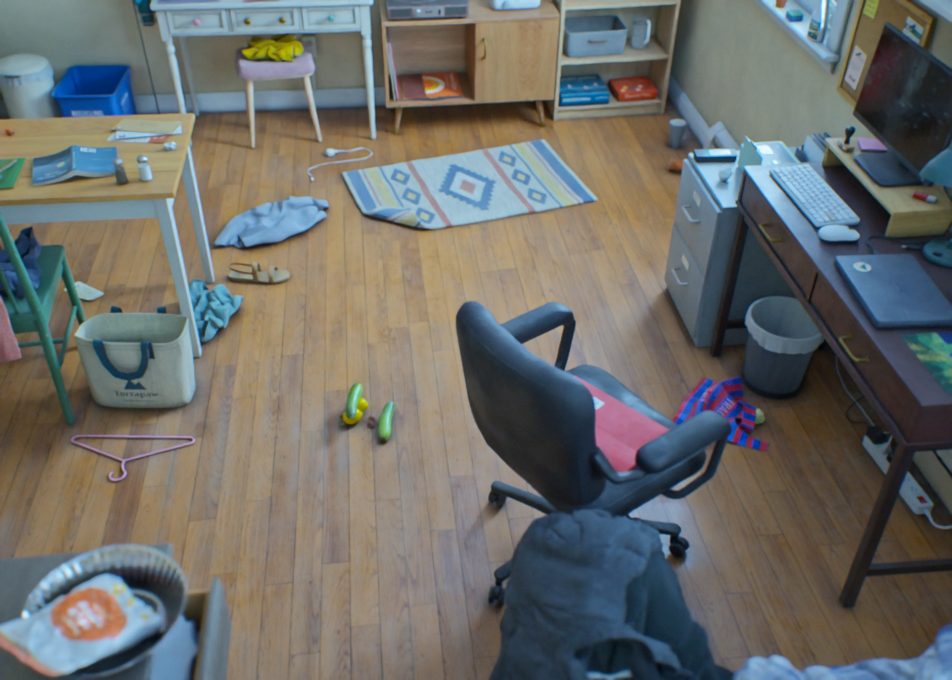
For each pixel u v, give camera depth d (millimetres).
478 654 2618
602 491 2321
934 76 2689
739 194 3242
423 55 5307
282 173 4835
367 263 4173
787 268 2918
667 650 1791
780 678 1716
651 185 4717
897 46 2861
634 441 2551
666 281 3942
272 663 2602
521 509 3029
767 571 2840
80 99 4886
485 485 3111
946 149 2455
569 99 5252
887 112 2909
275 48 4850
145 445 3273
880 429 3221
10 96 4909
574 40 5091
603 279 4064
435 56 5317
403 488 3102
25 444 3283
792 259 2880
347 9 4699
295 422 3357
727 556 2883
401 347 3695
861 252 2766
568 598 1841
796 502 3055
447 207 4546
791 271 2892
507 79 5029
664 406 3416
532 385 2124
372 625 2692
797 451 3237
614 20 5282
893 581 2815
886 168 2948
